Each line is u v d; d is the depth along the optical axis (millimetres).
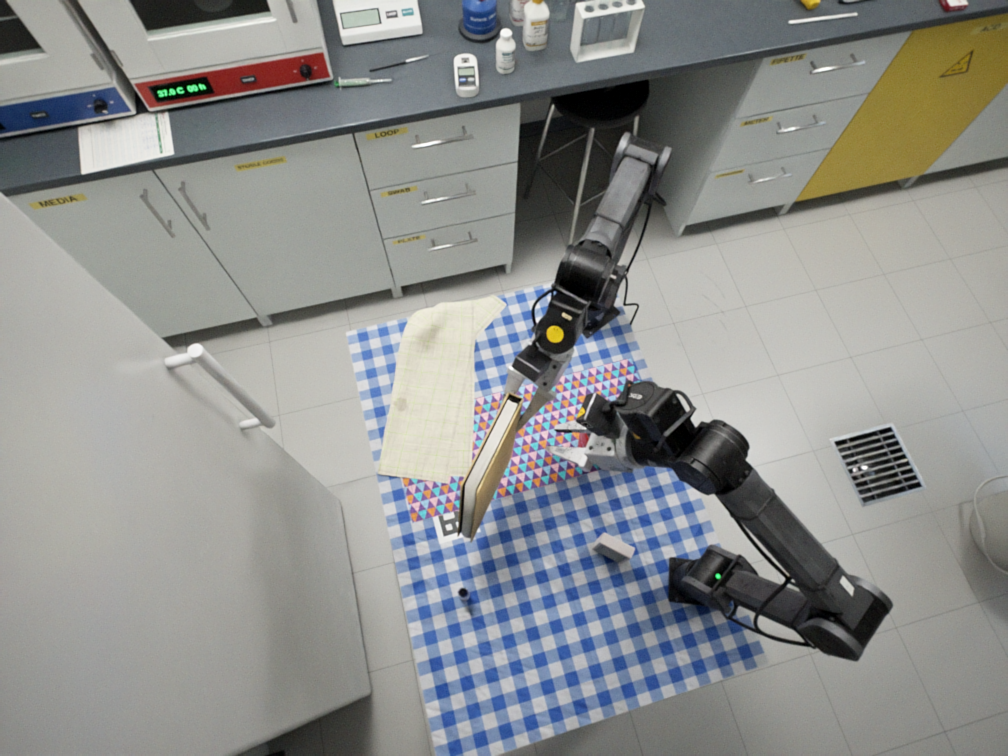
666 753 1822
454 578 1144
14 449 563
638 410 736
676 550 1171
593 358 1322
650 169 985
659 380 2281
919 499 2128
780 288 2443
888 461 2201
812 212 2589
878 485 2252
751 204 2411
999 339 2374
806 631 787
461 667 1087
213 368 968
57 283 695
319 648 1393
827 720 1863
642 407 736
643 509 1200
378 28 1643
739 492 706
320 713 1291
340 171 1701
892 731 1855
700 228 2547
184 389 980
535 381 878
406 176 1785
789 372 2304
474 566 1153
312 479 1716
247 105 1573
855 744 1840
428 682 1077
